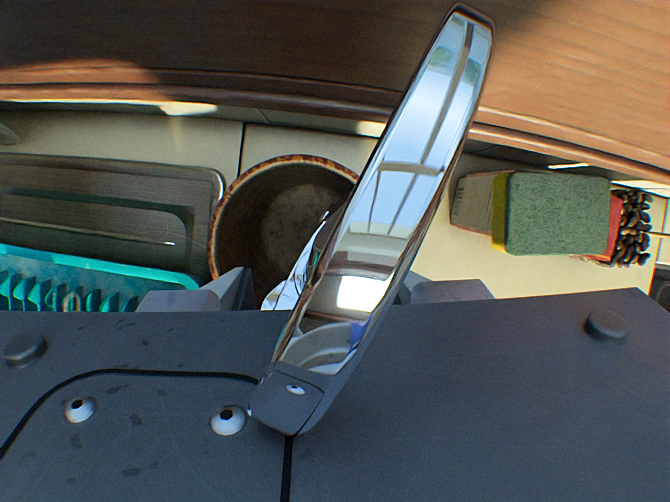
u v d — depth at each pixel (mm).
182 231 442
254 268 360
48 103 368
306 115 354
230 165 426
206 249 439
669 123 122
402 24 99
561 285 446
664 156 173
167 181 427
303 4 95
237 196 284
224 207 266
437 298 64
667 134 136
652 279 470
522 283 446
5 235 444
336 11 97
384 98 180
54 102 363
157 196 429
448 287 68
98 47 134
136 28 116
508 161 424
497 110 171
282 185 370
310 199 415
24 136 419
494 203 287
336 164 261
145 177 426
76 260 360
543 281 445
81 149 423
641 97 107
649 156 178
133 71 170
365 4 91
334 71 150
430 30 100
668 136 138
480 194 348
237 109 359
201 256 440
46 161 421
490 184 329
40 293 421
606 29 75
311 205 416
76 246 446
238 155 424
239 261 330
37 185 427
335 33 112
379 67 138
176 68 168
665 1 59
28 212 439
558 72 109
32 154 421
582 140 184
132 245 445
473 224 356
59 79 183
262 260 395
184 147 423
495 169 424
